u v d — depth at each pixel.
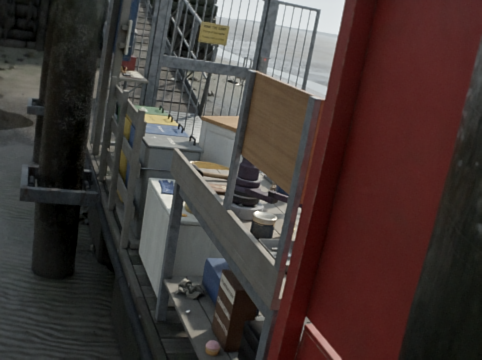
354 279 1.449
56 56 4.903
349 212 1.497
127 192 3.948
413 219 1.249
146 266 3.756
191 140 4.271
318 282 1.617
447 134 1.163
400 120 1.319
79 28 4.811
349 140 1.523
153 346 2.954
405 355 0.285
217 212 2.292
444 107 1.177
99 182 5.337
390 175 1.342
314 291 1.633
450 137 1.154
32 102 8.863
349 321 1.451
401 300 1.263
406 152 1.291
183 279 3.023
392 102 1.353
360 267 1.428
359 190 1.461
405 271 1.260
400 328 1.255
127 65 5.907
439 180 1.178
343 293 1.491
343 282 1.496
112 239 4.320
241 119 2.125
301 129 1.719
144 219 3.907
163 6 6.130
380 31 1.415
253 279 1.913
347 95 1.490
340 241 1.527
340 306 1.498
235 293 2.456
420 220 1.227
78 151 5.166
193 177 2.630
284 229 1.727
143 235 3.902
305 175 1.672
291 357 1.695
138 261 3.884
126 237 4.020
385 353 1.296
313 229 1.580
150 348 3.013
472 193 0.235
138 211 4.078
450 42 1.166
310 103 1.632
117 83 5.321
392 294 1.296
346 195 1.517
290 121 1.792
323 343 1.578
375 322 1.346
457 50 1.145
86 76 4.988
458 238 0.241
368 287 1.388
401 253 1.279
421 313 0.275
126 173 4.610
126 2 5.118
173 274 3.317
